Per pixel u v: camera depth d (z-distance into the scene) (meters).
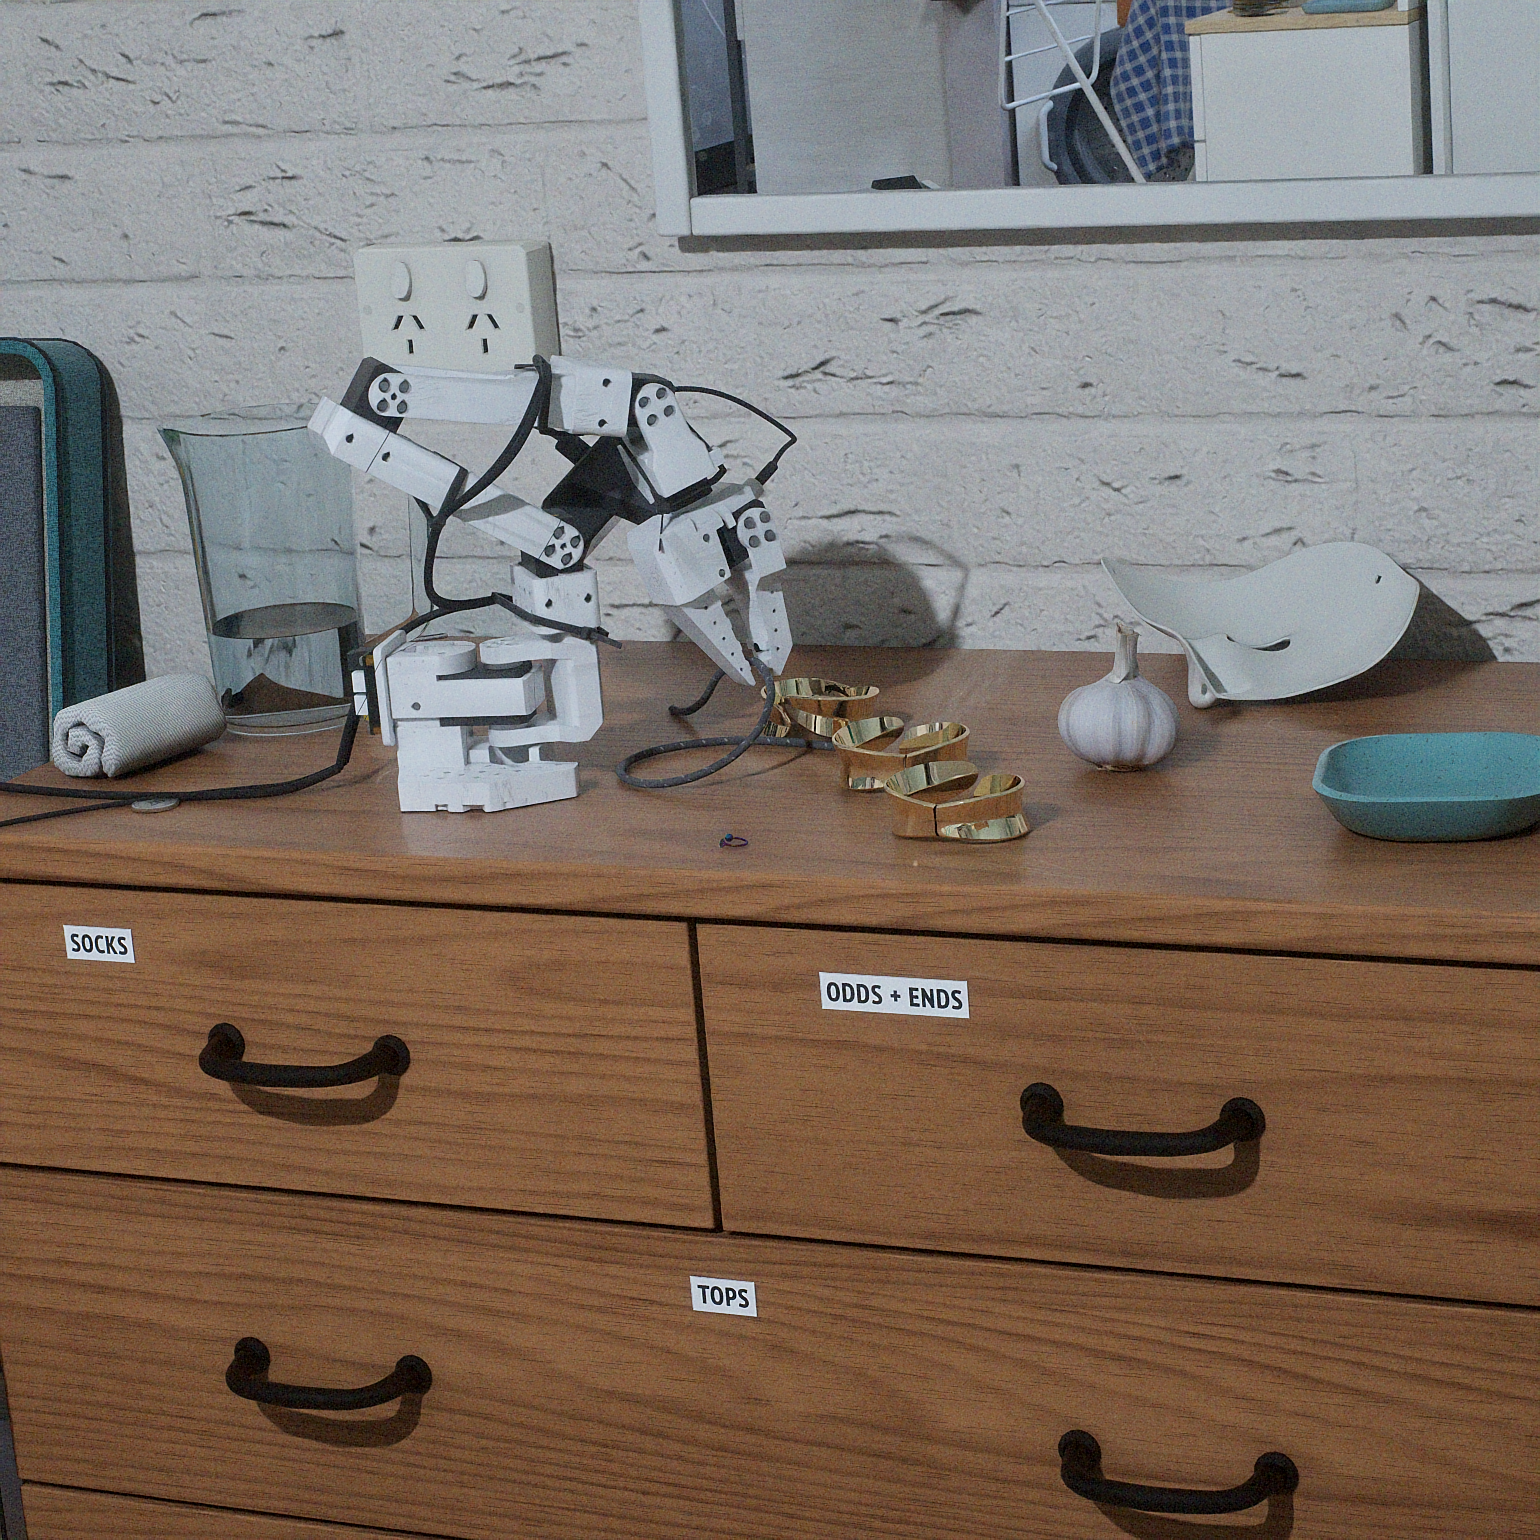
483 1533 1.963
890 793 1.814
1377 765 1.830
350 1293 1.956
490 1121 1.892
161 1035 1.961
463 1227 1.916
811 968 1.795
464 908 1.866
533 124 2.229
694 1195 1.856
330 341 2.323
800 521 2.228
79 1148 2.002
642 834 1.865
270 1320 1.982
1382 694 2.014
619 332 2.243
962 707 2.057
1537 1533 1.722
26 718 2.412
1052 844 1.793
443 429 2.310
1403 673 2.053
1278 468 2.101
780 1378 1.864
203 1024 1.948
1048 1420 1.809
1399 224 2.038
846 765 1.908
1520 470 2.047
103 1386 2.040
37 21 2.347
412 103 2.257
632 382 1.925
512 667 1.943
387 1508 1.984
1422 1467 1.737
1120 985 1.733
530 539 1.914
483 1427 1.945
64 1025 1.984
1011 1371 1.810
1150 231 2.094
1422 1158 1.696
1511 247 2.017
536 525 1.913
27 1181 2.023
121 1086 1.980
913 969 1.773
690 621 1.962
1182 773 1.895
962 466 2.177
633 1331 1.892
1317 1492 1.762
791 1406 1.866
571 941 1.845
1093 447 2.142
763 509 1.964
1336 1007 1.693
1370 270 2.053
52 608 2.345
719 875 1.793
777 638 1.990
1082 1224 1.774
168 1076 1.966
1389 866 1.718
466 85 2.239
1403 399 2.062
